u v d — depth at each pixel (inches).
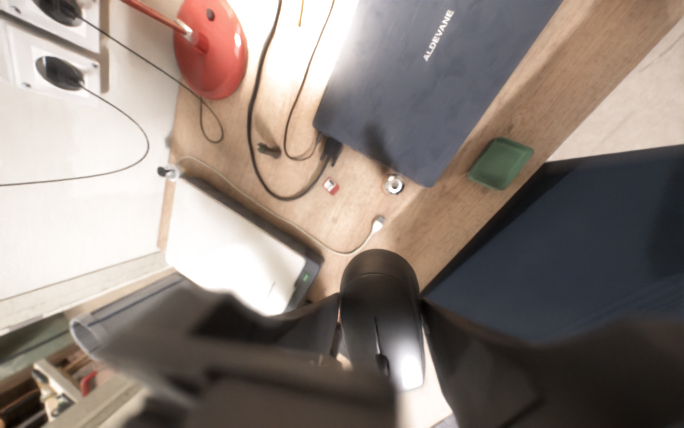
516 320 7.88
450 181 11.22
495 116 9.84
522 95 9.34
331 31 10.85
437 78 9.13
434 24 8.63
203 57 12.54
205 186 15.38
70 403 43.68
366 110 10.36
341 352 16.86
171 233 16.69
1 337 91.38
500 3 7.89
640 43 7.91
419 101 9.58
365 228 13.50
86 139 12.22
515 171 9.91
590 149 29.45
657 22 7.65
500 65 8.39
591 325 6.05
